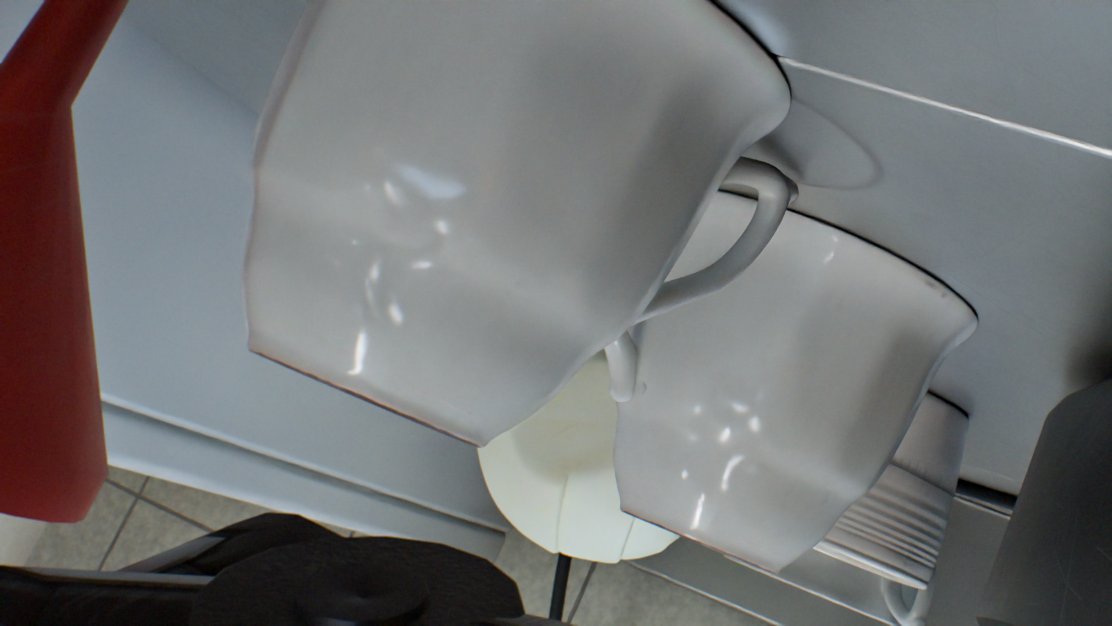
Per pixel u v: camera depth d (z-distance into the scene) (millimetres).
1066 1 178
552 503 591
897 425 341
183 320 499
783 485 325
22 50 283
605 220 220
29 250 266
